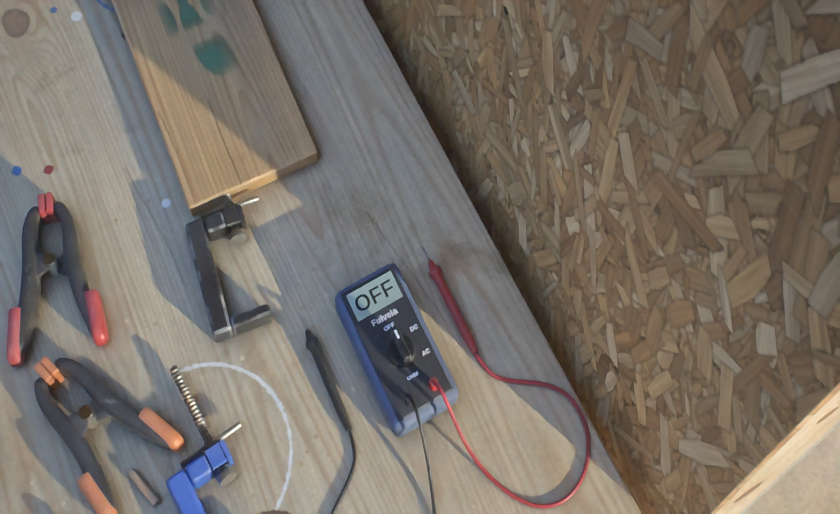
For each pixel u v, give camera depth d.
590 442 0.975
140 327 1.007
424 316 1.022
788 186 0.590
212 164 1.063
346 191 1.077
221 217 1.035
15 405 0.972
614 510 0.949
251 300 1.022
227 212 1.037
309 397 0.983
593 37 0.738
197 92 1.098
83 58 1.133
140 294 1.021
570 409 0.987
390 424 0.954
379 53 1.151
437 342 1.011
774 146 0.588
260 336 1.007
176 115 1.085
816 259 0.592
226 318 0.990
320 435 0.968
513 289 1.037
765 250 0.635
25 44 1.137
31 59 1.129
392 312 0.988
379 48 1.154
